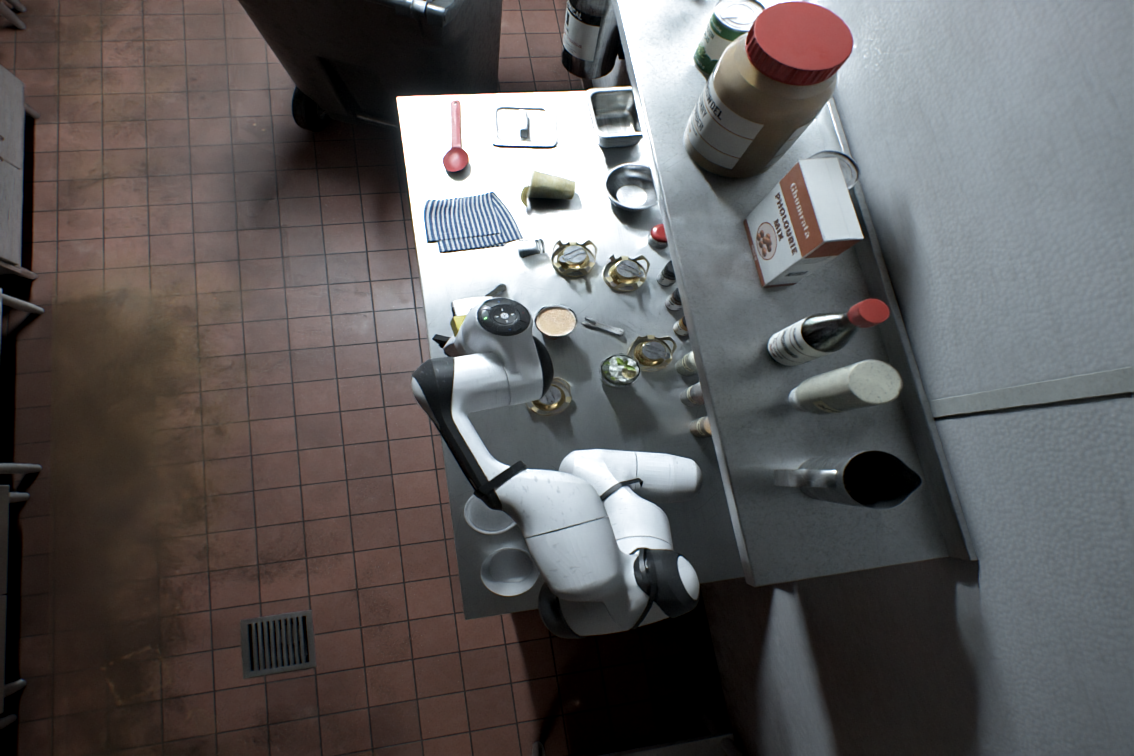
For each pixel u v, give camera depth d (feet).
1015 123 2.167
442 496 7.494
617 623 2.684
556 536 2.517
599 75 6.818
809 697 4.614
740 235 3.047
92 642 6.687
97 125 8.127
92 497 7.034
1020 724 2.577
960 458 2.683
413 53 6.239
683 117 3.176
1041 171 2.097
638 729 7.120
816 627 4.318
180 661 6.746
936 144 2.542
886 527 2.771
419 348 7.906
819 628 4.275
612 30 6.143
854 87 3.005
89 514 6.988
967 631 2.808
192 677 6.722
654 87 3.200
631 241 5.406
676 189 3.068
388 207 8.328
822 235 2.395
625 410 5.027
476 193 5.343
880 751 3.723
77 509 6.986
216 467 7.273
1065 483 2.191
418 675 6.988
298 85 7.473
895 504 2.363
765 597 5.176
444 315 5.043
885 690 3.564
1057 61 1.983
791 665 4.856
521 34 9.257
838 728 4.224
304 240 8.077
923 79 2.558
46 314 7.463
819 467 2.570
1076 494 2.154
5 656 6.562
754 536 2.691
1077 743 2.310
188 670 6.734
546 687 7.113
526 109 5.595
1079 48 1.907
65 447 7.128
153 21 8.591
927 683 3.161
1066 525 2.213
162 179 8.052
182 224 7.937
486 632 7.181
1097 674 2.182
